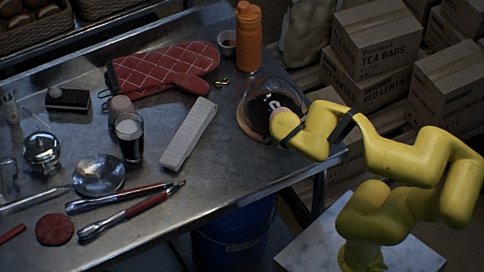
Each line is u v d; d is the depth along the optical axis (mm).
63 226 2445
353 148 3361
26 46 2826
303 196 3442
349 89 3618
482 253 3458
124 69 2757
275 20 4234
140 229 2460
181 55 2797
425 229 3526
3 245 2425
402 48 3534
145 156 2613
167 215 2489
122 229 2460
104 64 2826
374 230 2289
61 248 2421
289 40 3747
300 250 2650
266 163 2600
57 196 2525
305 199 3434
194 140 2614
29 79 2711
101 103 2736
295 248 2654
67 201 2515
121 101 2590
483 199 3614
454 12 3692
